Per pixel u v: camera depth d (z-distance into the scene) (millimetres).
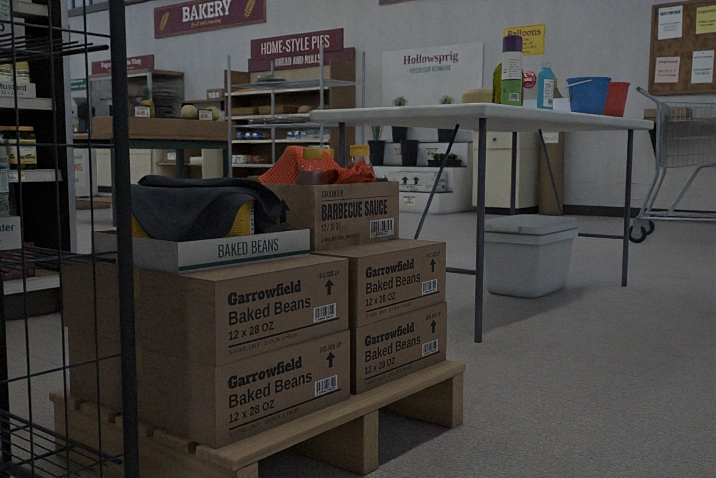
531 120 2476
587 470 1426
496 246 3156
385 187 1673
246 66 10103
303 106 9003
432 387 1658
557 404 1801
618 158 7118
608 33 7078
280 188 1531
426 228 6058
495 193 7369
